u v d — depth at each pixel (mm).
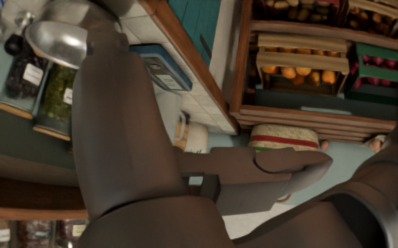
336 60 835
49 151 736
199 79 604
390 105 1016
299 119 871
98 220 61
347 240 60
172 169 82
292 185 116
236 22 1174
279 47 979
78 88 90
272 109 825
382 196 68
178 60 518
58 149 779
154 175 76
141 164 77
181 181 83
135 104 87
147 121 86
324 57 857
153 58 454
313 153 122
